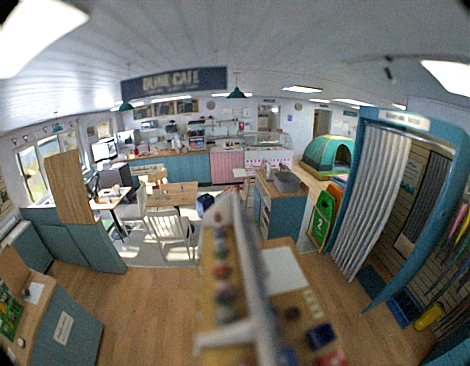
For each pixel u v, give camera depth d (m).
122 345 0.958
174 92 1.080
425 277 1.045
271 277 1.008
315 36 0.653
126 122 5.155
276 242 1.305
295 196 1.973
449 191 0.547
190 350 1.094
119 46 0.583
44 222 1.352
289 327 0.690
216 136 5.795
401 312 1.001
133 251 2.221
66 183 1.193
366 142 1.326
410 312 1.011
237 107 5.485
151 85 1.022
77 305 0.814
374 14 0.281
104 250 1.594
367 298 1.433
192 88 1.090
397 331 0.894
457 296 0.478
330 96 3.601
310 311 0.761
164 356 0.985
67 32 0.229
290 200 2.000
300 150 6.642
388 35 0.374
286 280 0.978
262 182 2.282
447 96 0.595
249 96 5.478
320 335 0.613
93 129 3.456
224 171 4.124
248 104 5.603
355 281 1.700
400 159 0.969
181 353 1.050
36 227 1.353
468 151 0.454
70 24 0.183
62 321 0.549
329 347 0.541
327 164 4.730
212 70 1.051
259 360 0.415
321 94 3.489
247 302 0.678
